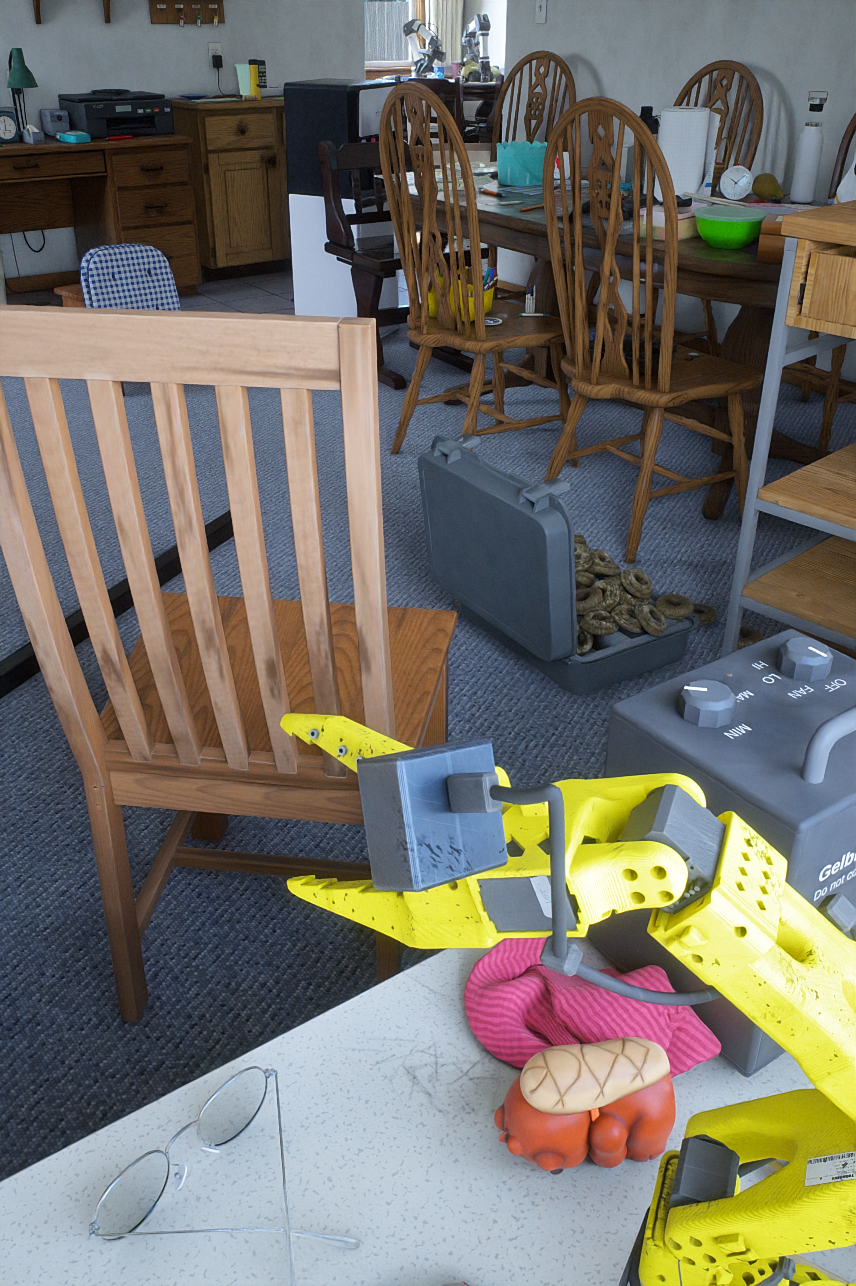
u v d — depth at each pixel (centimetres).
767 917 38.5
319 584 120.1
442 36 909.8
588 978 39.8
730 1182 47.4
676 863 37.9
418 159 314.6
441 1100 67.9
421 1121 66.7
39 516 327.7
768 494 221.9
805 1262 57.6
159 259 426.6
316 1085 68.8
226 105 554.7
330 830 204.9
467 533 245.1
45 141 511.3
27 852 199.3
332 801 146.0
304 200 468.6
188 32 569.8
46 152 496.2
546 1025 70.8
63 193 560.0
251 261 596.6
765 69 413.6
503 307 364.7
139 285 422.4
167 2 557.2
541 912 39.5
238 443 110.7
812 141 346.9
